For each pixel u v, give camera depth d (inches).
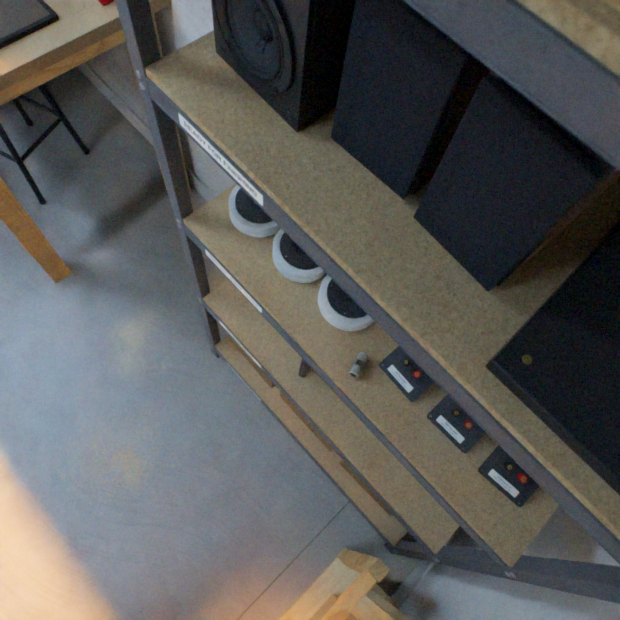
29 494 62.76
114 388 68.73
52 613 58.28
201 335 72.80
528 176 17.14
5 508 61.91
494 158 17.84
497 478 33.71
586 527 21.23
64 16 48.16
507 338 22.33
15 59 45.61
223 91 26.13
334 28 21.41
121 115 86.30
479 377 21.51
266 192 24.55
